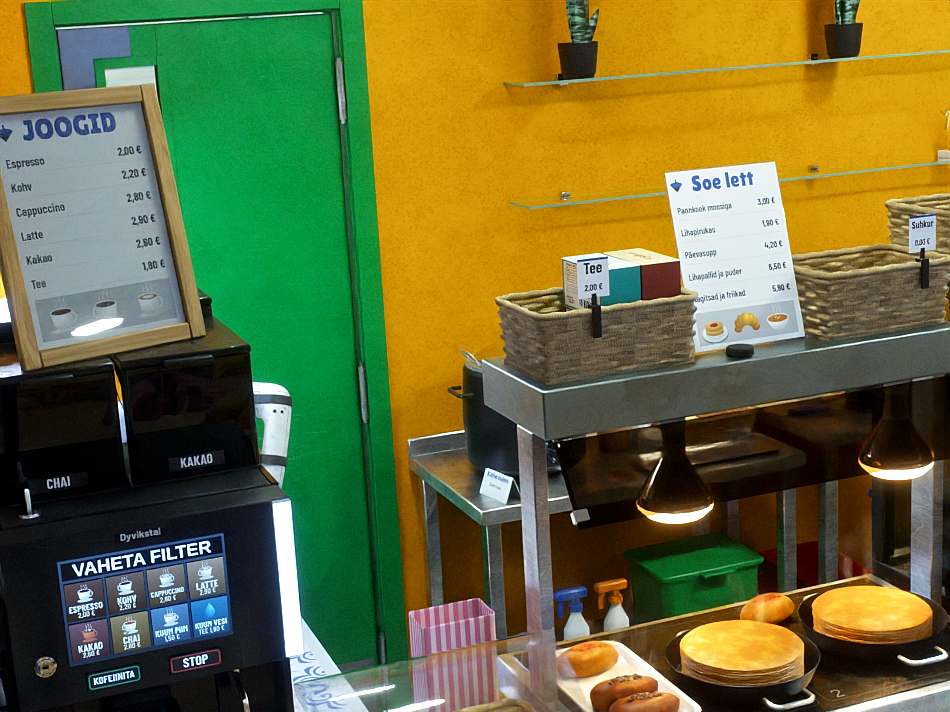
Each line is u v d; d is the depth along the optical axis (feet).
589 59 13.509
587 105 14.094
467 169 13.778
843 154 15.220
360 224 13.464
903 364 8.209
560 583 14.953
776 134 14.893
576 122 14.086
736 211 8.130
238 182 13.073
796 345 8.080
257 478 6.204
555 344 7.502
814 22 14.813
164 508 5.914
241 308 13.292
